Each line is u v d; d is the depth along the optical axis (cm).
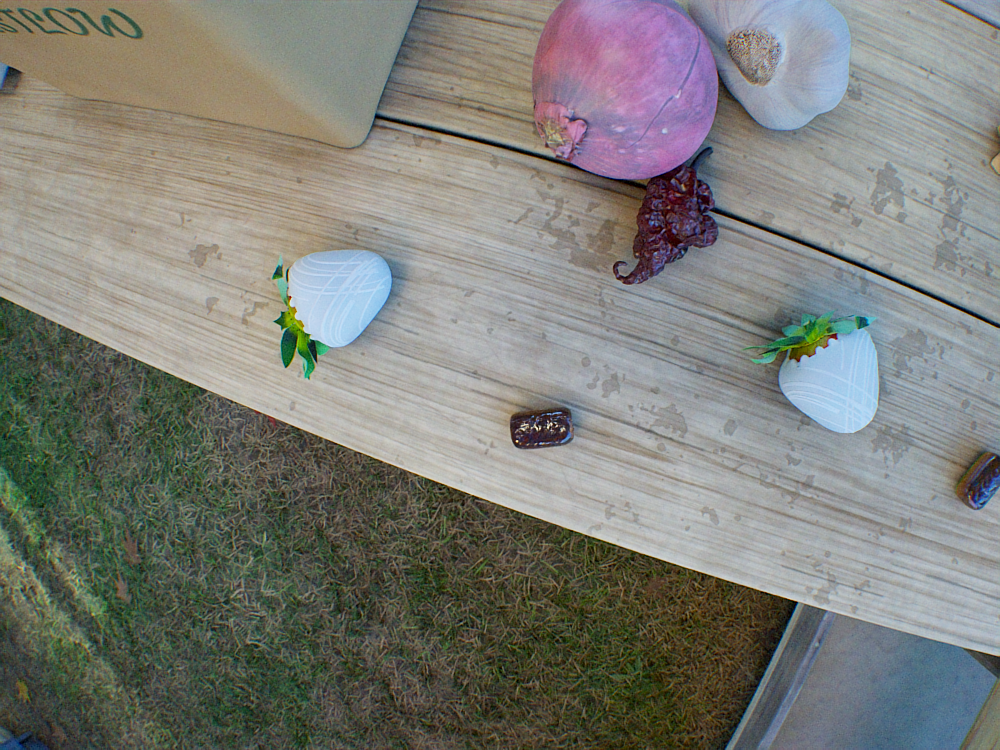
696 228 21.9
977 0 21.0
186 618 113.1
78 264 28.1
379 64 23.7
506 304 24.9
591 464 24.8
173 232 27.0
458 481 25.6
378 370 25.8
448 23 24.6
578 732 102.5
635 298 24.2
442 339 25.4
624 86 17.1
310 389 26.3
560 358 24.7
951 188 21.9
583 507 24.9
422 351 25.5
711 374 23.9
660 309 24.1
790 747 73.6
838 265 22.9
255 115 23.7
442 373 25.4
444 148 25.0
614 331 24.4
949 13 21.3
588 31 16.9
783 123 21.1
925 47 21.6
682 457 24.2
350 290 22.7
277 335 26.4
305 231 26.0
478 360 25.2
